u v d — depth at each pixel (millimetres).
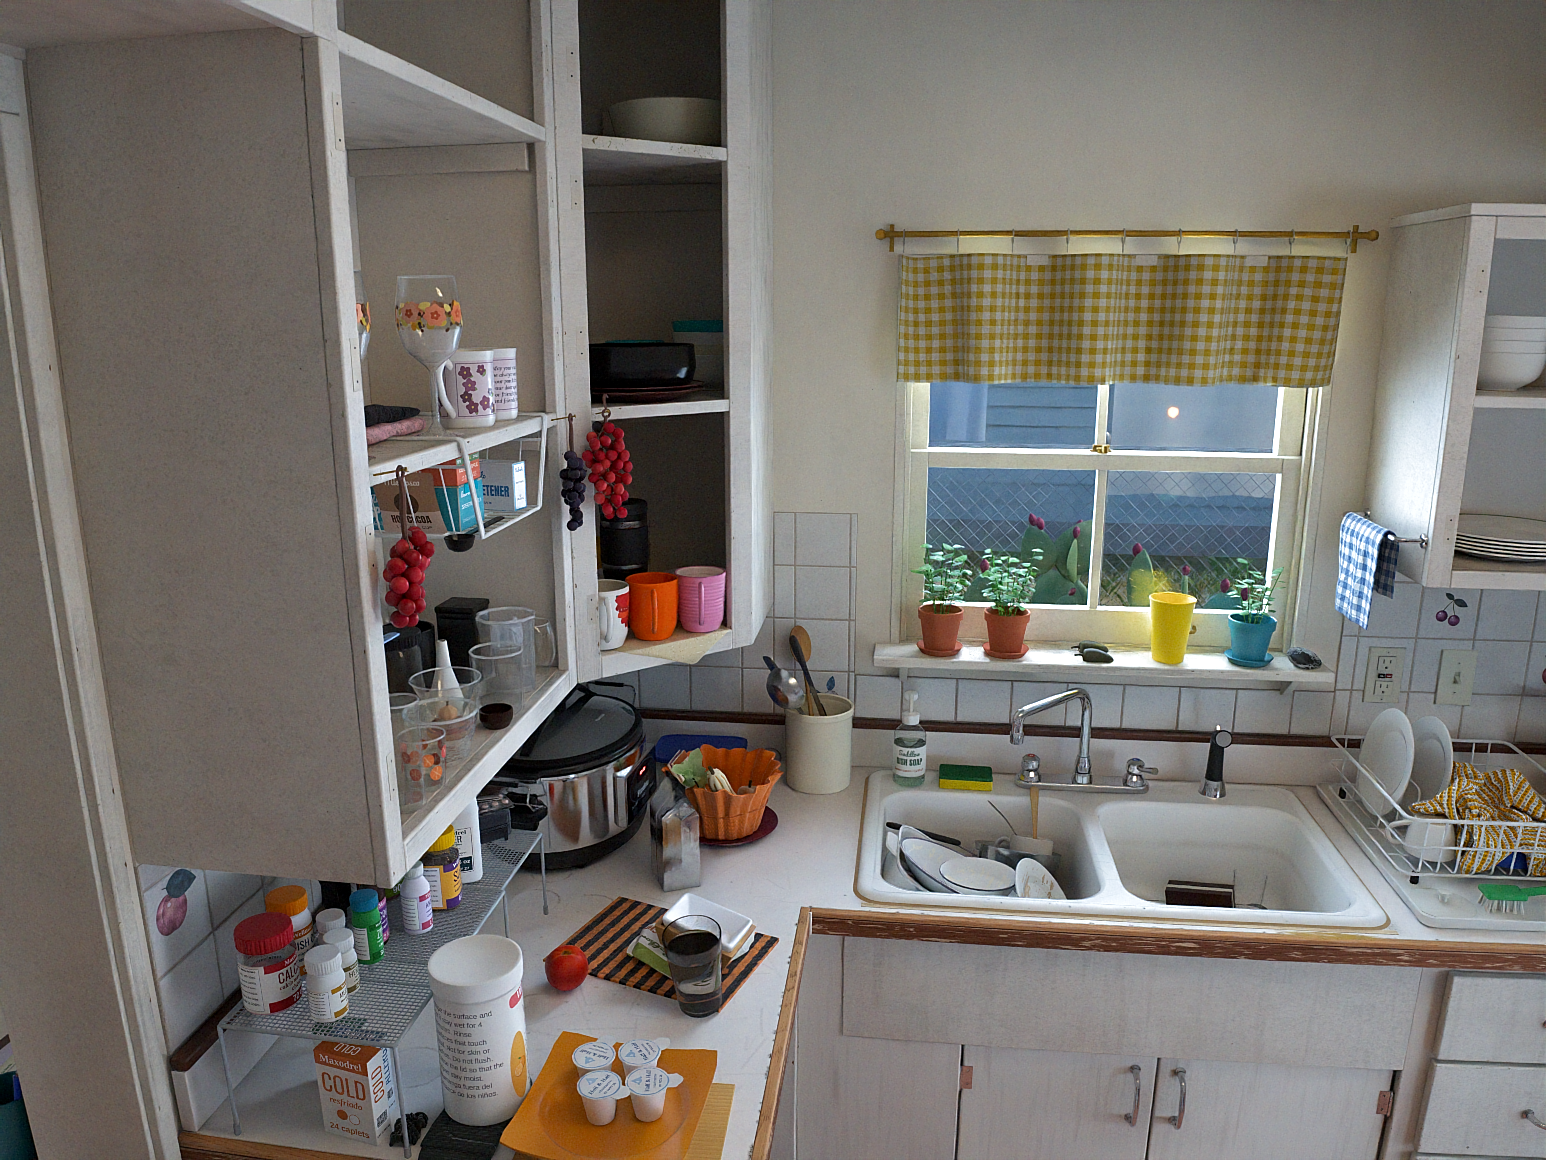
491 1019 1238
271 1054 1406
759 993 1546
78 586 1080
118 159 1003
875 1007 1814
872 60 2018
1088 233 1999
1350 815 2055
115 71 983
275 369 1030
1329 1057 1725
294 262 1003
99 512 1093
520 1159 1227
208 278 1018
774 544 2256
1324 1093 1757
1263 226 1991
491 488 1530
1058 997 1764
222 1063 1314
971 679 2267
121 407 1062
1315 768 2190
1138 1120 1815
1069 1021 1772
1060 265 2039
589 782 1850
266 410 1041
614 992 1548
